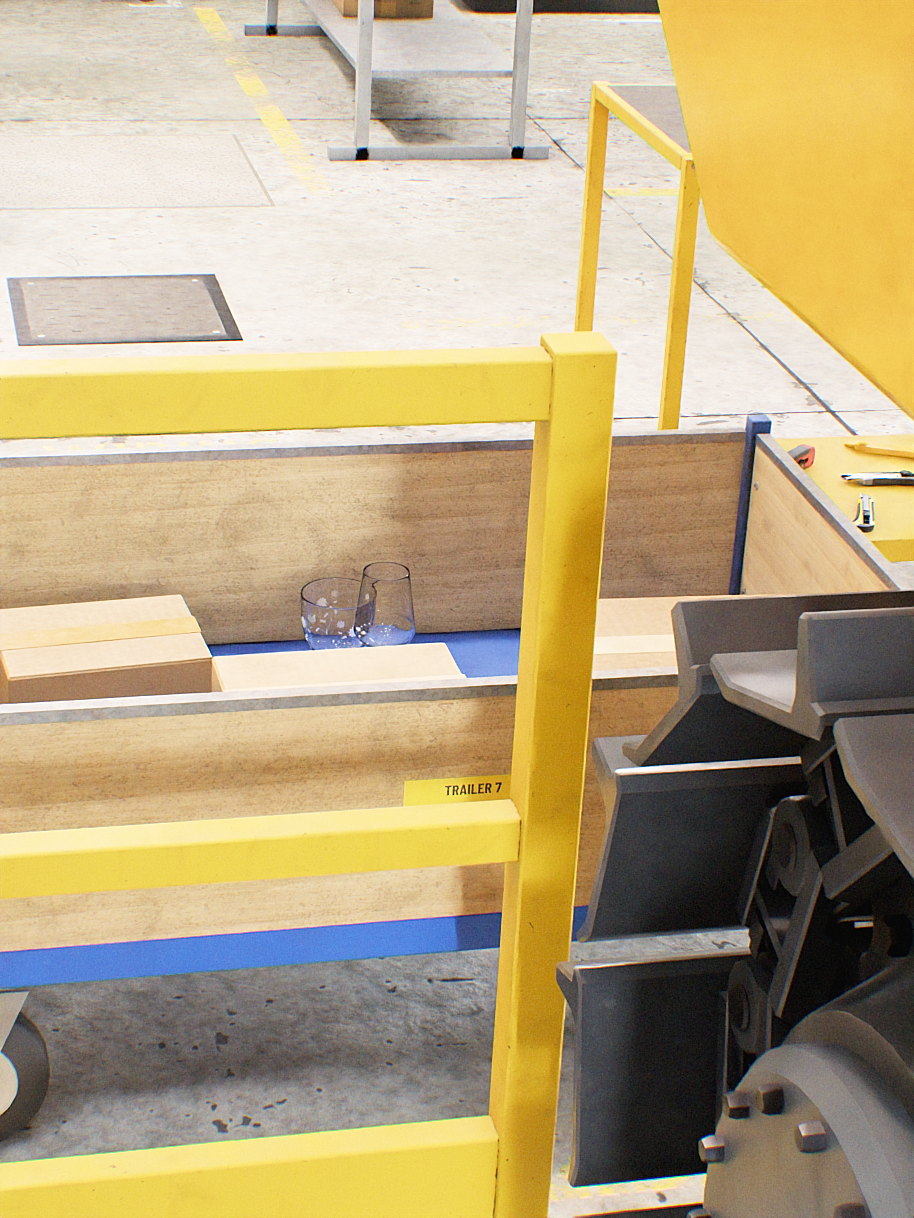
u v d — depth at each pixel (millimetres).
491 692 2646
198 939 2700
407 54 7278
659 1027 2122
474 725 2660
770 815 1973
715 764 1971
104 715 2553
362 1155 2487
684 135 3856
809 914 1900
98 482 3234
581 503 2211
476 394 2150
